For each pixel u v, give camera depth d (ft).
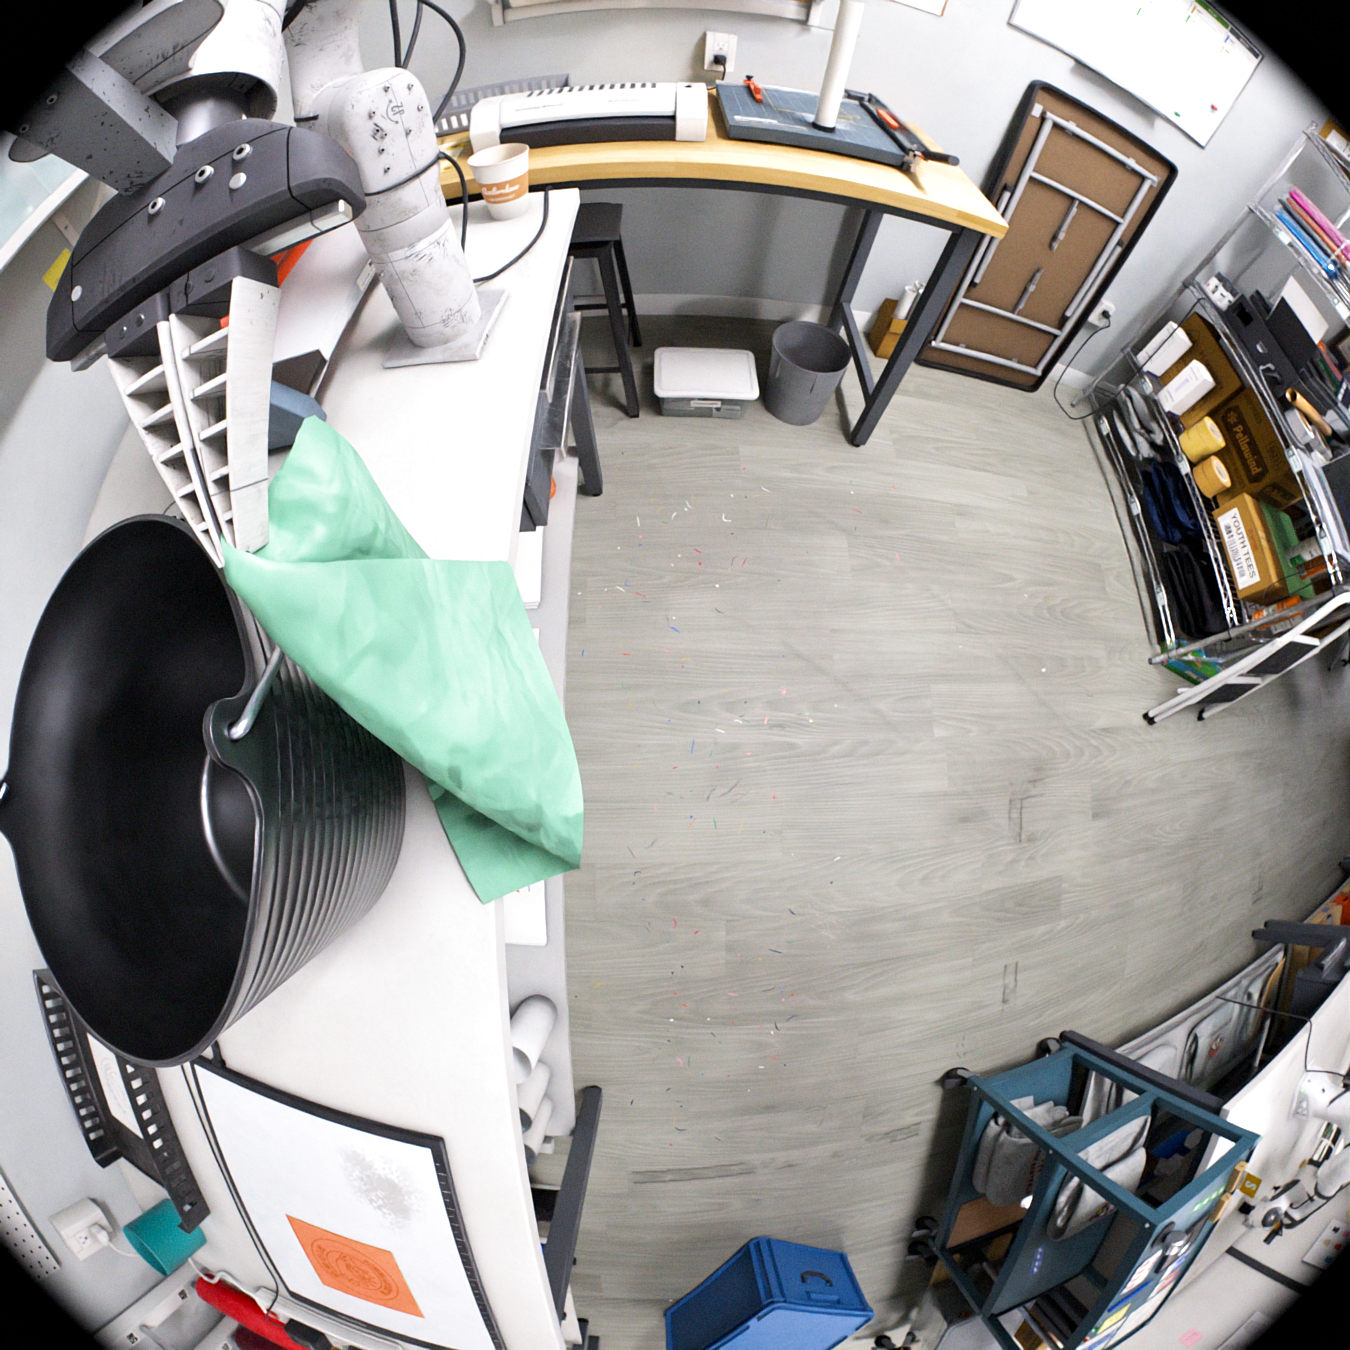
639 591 4.519
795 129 1.935
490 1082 1.117
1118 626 4.660
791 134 1.944
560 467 4.027
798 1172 3.471
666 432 4.871
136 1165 0.768
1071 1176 1.893
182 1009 0.627
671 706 4.328
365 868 0.958
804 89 2.319
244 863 1.185
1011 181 2.656
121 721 0.897
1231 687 3.435
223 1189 0.873
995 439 5.074
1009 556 4.748
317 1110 1.019
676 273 4.647
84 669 0.746
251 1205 0.855
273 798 0.585
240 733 0.514
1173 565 4.188
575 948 3.908
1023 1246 1.762
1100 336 4.375
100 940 0.619
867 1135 3.560
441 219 1.087
